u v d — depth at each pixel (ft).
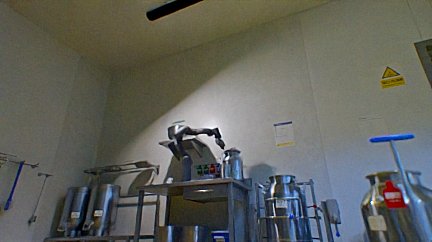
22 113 10.620
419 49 8.623
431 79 8.165
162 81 13.335
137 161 12.077
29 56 11.307
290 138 9.322
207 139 10.849
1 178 9.628
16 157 10.147
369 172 7.928
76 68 13.350
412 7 9.235
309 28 10.686
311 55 10.194
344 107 8.930
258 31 11.791
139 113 13.203
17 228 9.835
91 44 13.085
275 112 9.960
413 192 3.917
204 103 11.621
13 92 10.472
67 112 12.428
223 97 11.287
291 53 10.618
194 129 9.431
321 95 9.429
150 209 10.803
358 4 10.141
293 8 11.035
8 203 9.384
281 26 11.335
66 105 12.446
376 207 4.066
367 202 4.248
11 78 10.508
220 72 11.879
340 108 8.974
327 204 6.483
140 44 13.057
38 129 11.067
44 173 10.983
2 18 10.683
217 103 11.308
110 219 10.083
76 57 13.477
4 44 10.538
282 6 10.930
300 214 6.518
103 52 13.646
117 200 10.579
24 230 10.024
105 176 12.606
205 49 12.836
